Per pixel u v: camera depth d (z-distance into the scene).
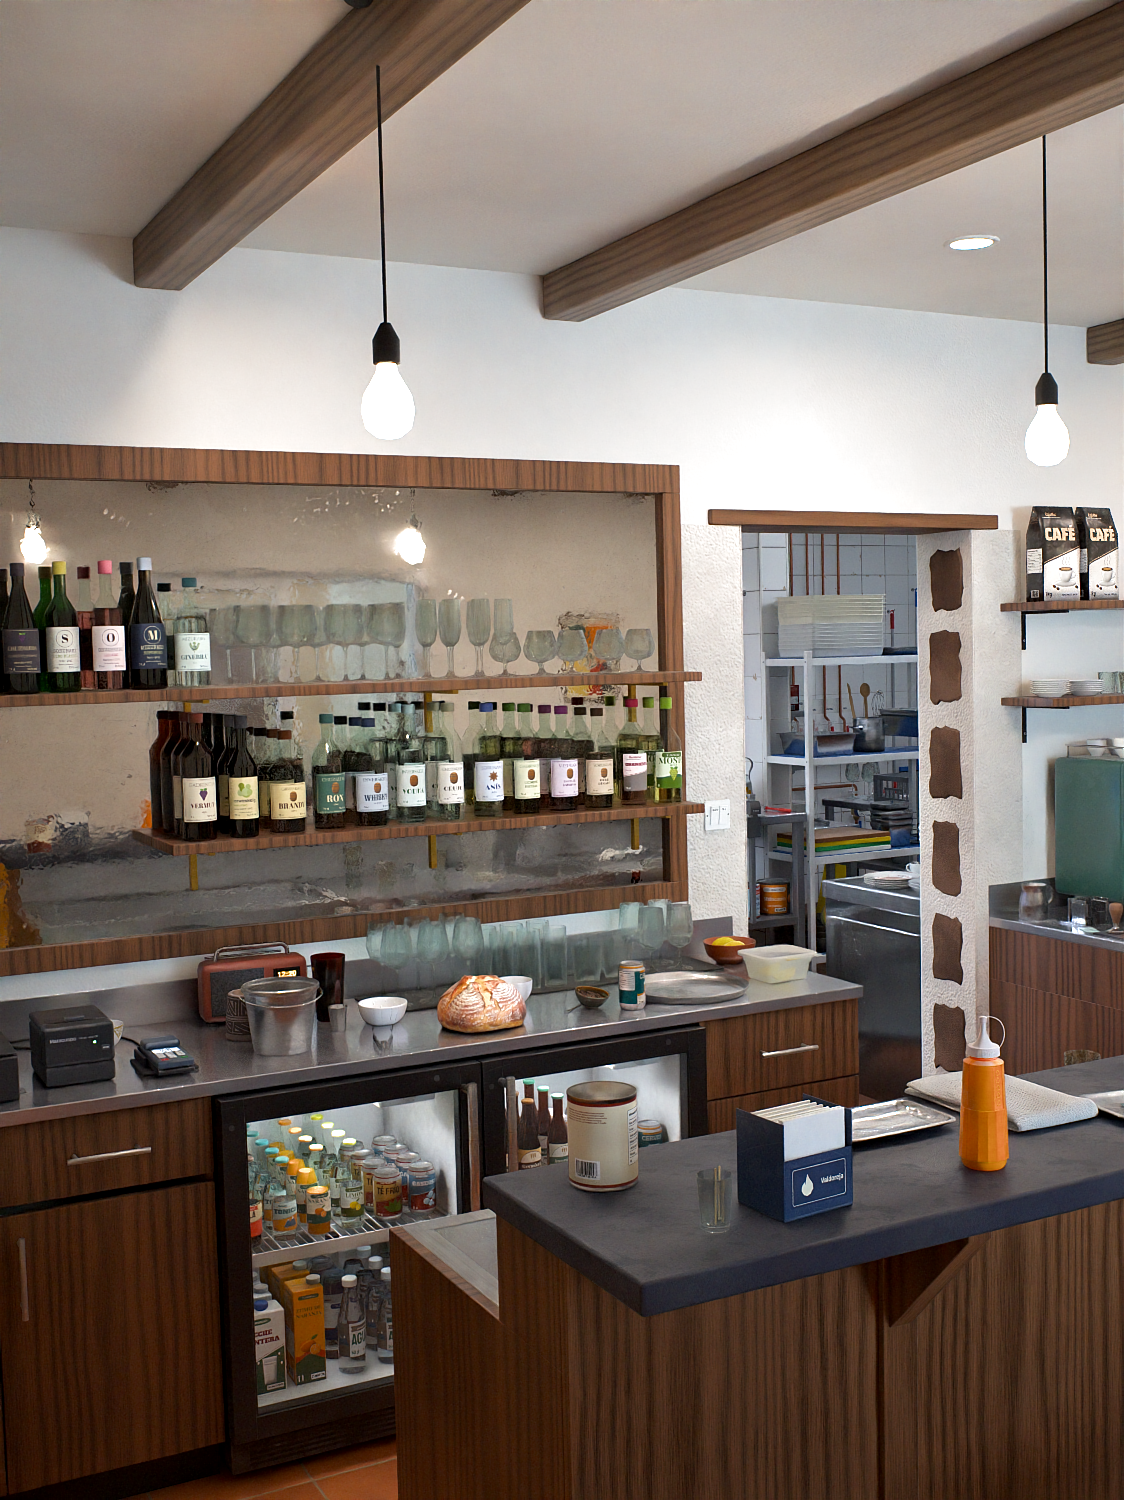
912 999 5.598
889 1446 2.187
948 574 5.139
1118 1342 2.397
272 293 4.000
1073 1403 2.360
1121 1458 2.412
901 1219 1.922
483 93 2.903
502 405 4.302
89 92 2.841
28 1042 3.769
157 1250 3.364
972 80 2.835
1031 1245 2.307
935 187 3.580
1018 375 5.126
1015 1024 5.065
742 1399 2.085
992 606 5.101
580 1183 2.056
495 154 3.265
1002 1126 2.084
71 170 3.293
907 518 4.920
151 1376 3.369
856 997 4.155
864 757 7.440
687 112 3.035
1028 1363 2.315
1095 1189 2.055
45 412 3.763
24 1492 3.327
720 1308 2.062
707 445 4.602
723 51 2.725
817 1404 2.142
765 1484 2.108
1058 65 2.653
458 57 2.398
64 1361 3.285
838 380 4.803
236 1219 3.393
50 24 2.530
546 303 4.316
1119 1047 4.684
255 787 3.841
